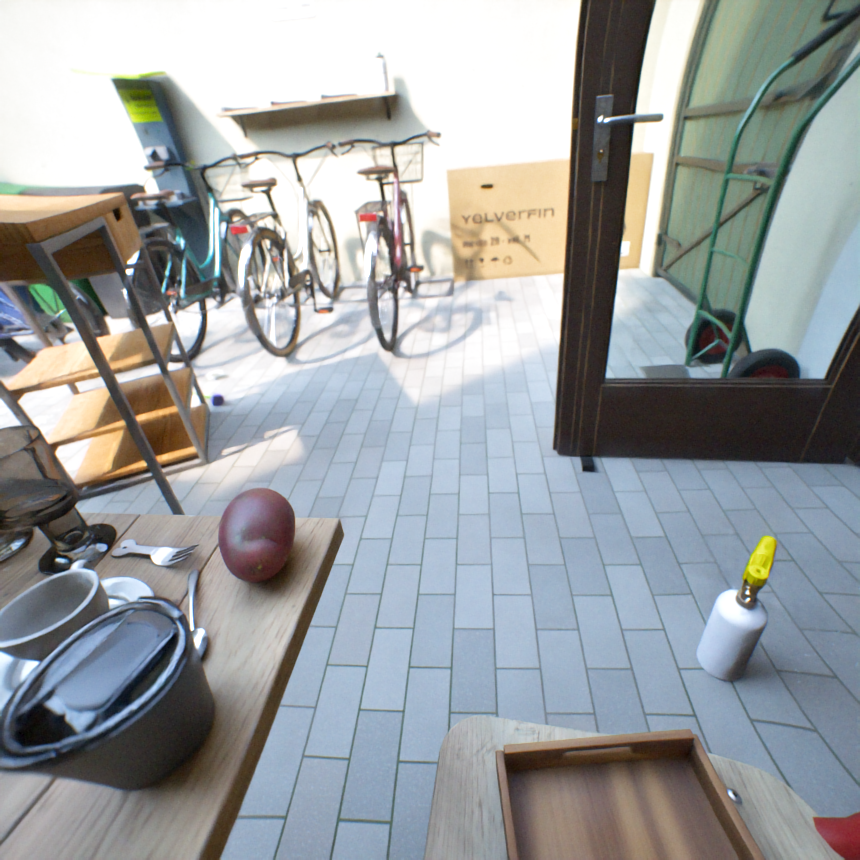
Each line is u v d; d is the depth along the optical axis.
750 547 1.306
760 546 0.976
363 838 0.846
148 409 1.810
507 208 3.447
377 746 0.971
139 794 0.304
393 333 2.785
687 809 0.477
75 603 0.399
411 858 0.819
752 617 0.910
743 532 1.353
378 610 1.250
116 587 0.429
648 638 1.113
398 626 1.205
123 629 0.298
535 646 1.125
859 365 1.368
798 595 1.169
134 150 3.619
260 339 2.453
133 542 0.493
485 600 1.245
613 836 0.463
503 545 1.398
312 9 3.086
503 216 3.479
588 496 1.541
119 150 3.630
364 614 1.244
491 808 0.493
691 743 0.492
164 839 0.285
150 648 0.284
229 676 0.361
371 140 2.932
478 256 3.649
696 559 1.291
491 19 3.042
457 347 2.672
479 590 1.273
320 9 3.084
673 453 1.642
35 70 3.458
